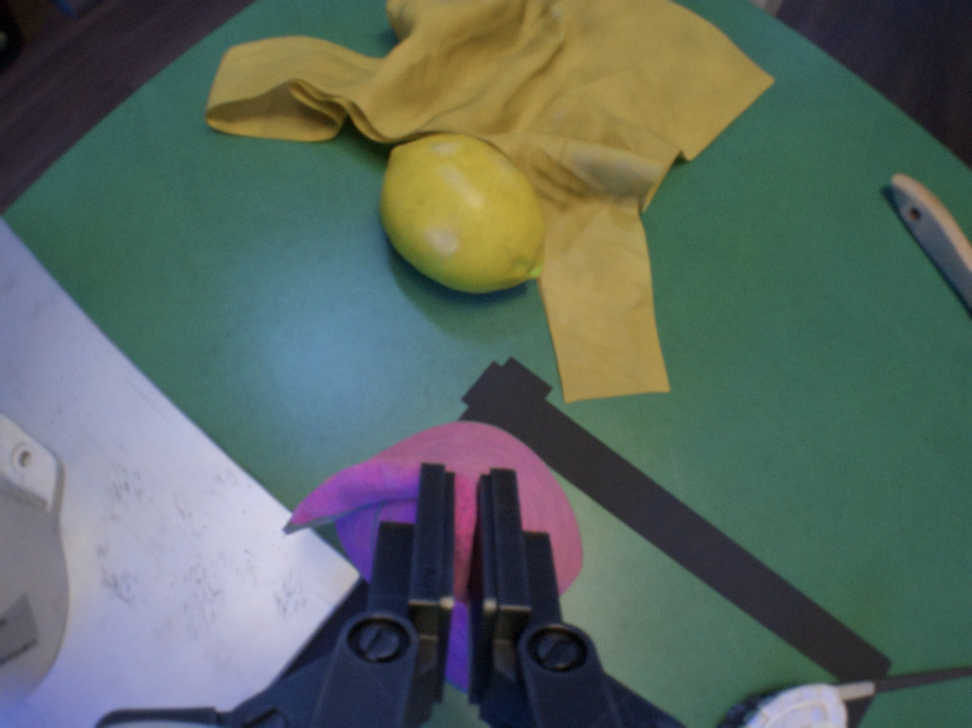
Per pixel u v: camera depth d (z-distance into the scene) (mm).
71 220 375
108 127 402
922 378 397
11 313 337
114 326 354
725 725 305
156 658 285
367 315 372
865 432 378
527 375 369
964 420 390
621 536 343
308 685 94
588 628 325
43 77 1376
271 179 397
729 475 360
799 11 1721
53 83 1370
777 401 379
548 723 87
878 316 409
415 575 107
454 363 367
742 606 335
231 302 366
